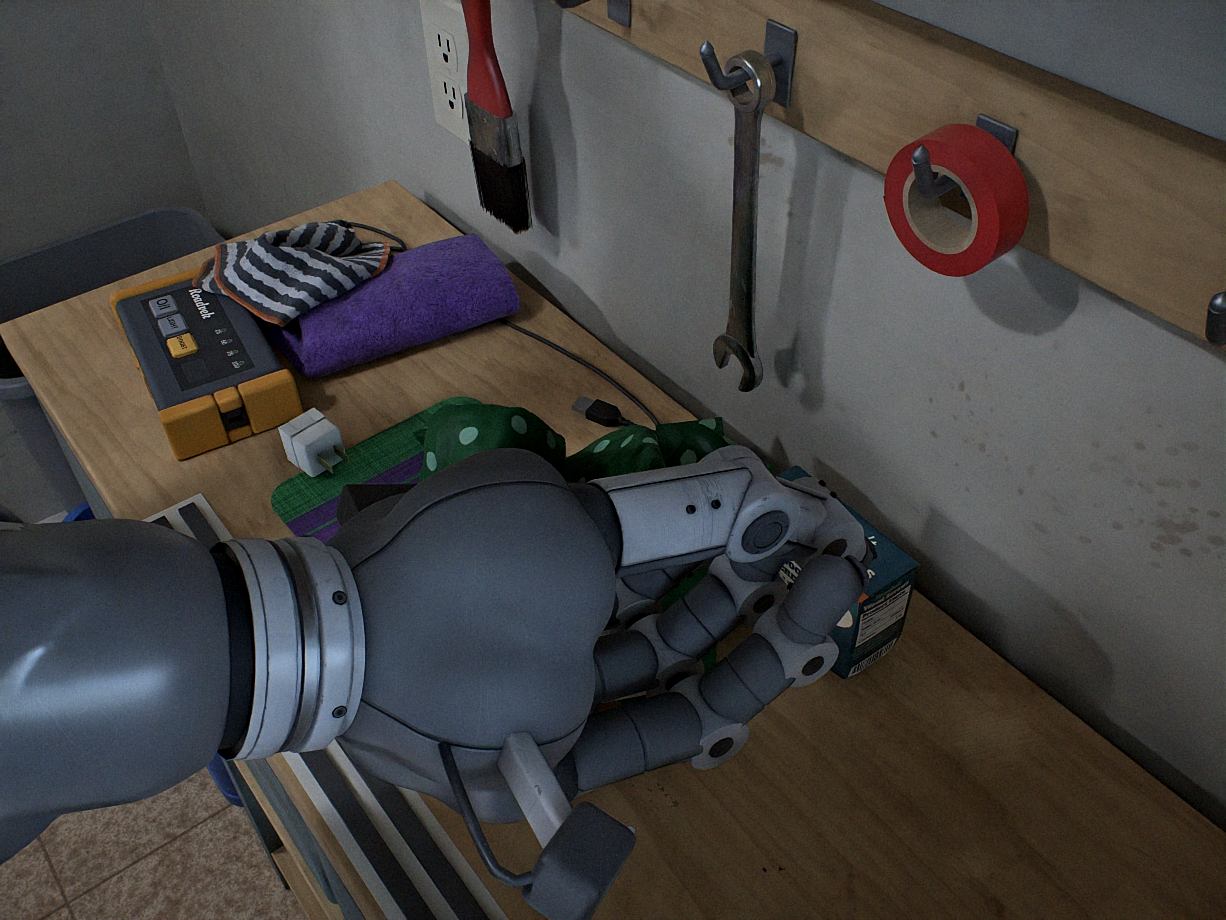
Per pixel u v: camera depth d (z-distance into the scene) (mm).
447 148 949
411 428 769
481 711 300
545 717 309
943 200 519
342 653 293
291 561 299
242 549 298
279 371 760
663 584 414
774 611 380
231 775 1292
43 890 1480
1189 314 444
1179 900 523
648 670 390
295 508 716
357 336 804
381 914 526
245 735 297
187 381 755
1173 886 528
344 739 316
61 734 251
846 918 520
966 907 523
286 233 829
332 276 812
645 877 536
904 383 621
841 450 694
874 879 533
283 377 755
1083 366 519
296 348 824
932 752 582
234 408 746
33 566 246
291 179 1313
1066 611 598
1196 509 504
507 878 269
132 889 1478
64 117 1499
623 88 710
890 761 578
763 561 385
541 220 872
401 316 816
